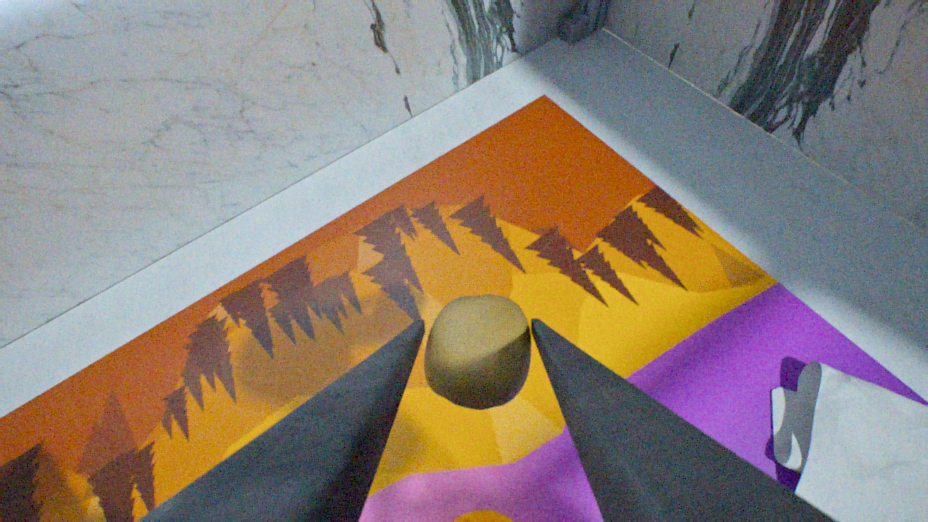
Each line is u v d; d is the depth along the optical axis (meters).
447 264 0.384
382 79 0.422
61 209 0.329
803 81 0.374
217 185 0.398
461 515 0.287
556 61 0.512
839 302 0.337
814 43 0.350
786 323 0.331
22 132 0.278
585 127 0.452
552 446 0.303
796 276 0.351
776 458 0.285
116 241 0.377
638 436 0.074
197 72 0.315
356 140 0.461
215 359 0.359
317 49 0.358
